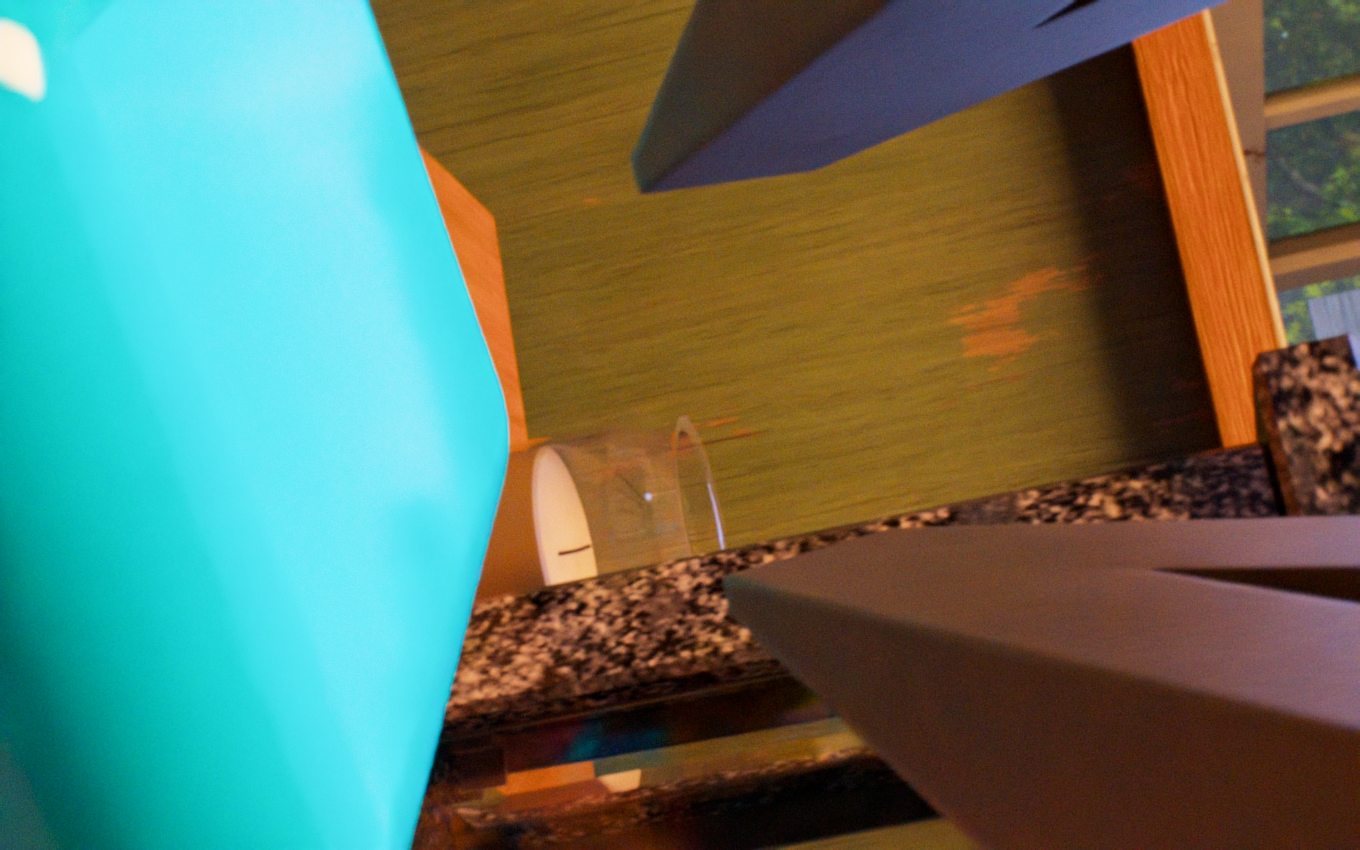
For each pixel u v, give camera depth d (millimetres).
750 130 80
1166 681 60
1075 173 950
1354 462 484
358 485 178
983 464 935
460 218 886
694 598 527
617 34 1010
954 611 74
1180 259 909
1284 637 64
